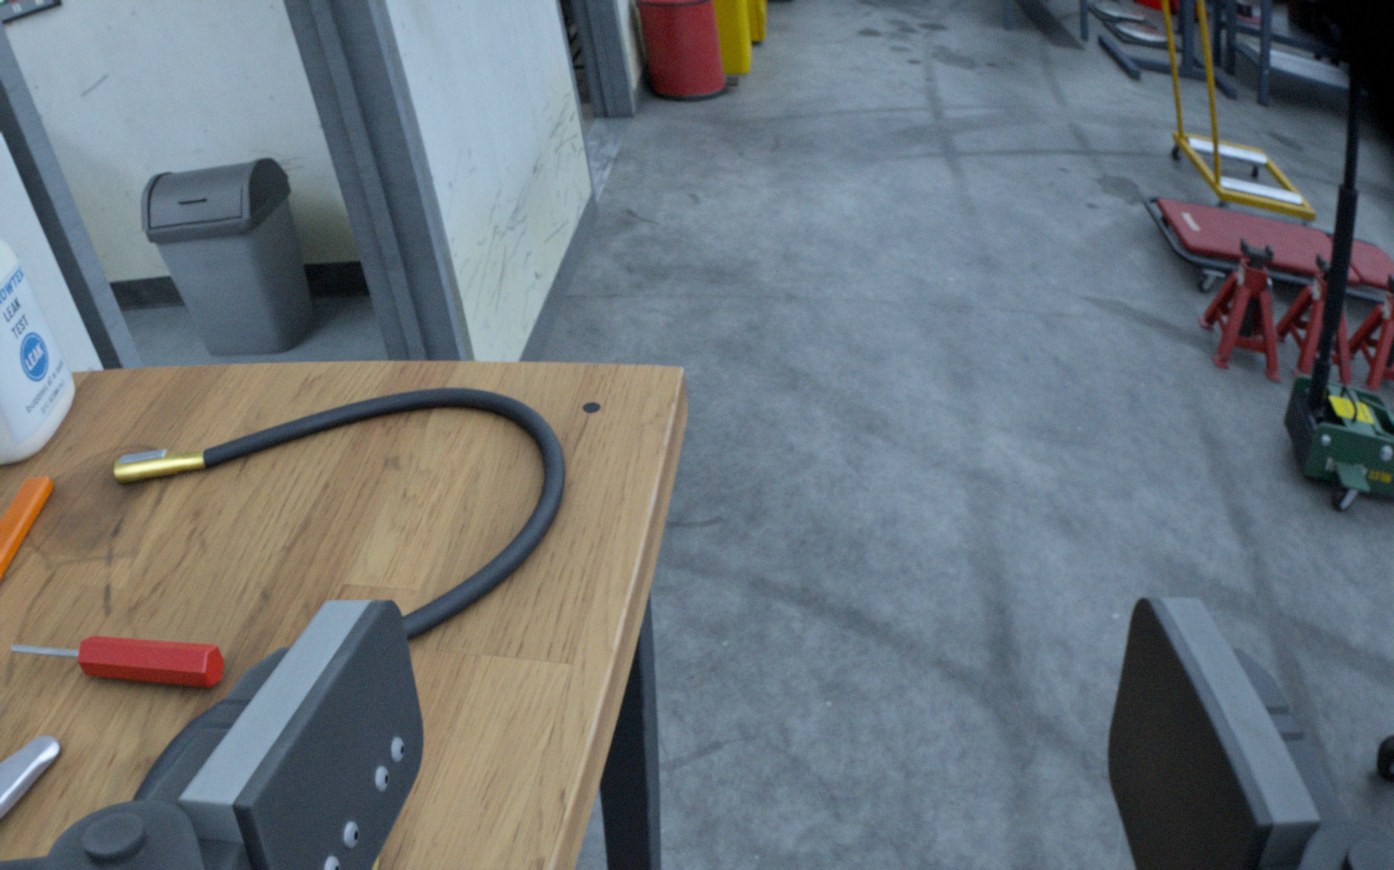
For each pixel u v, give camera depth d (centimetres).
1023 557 154.4
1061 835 118.9
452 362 70.9
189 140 259.1
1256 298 159.1
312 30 150.1
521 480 60.0
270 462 67.9
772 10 408.7
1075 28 345.7
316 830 9.4
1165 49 315.4
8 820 51.9
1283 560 132.1
